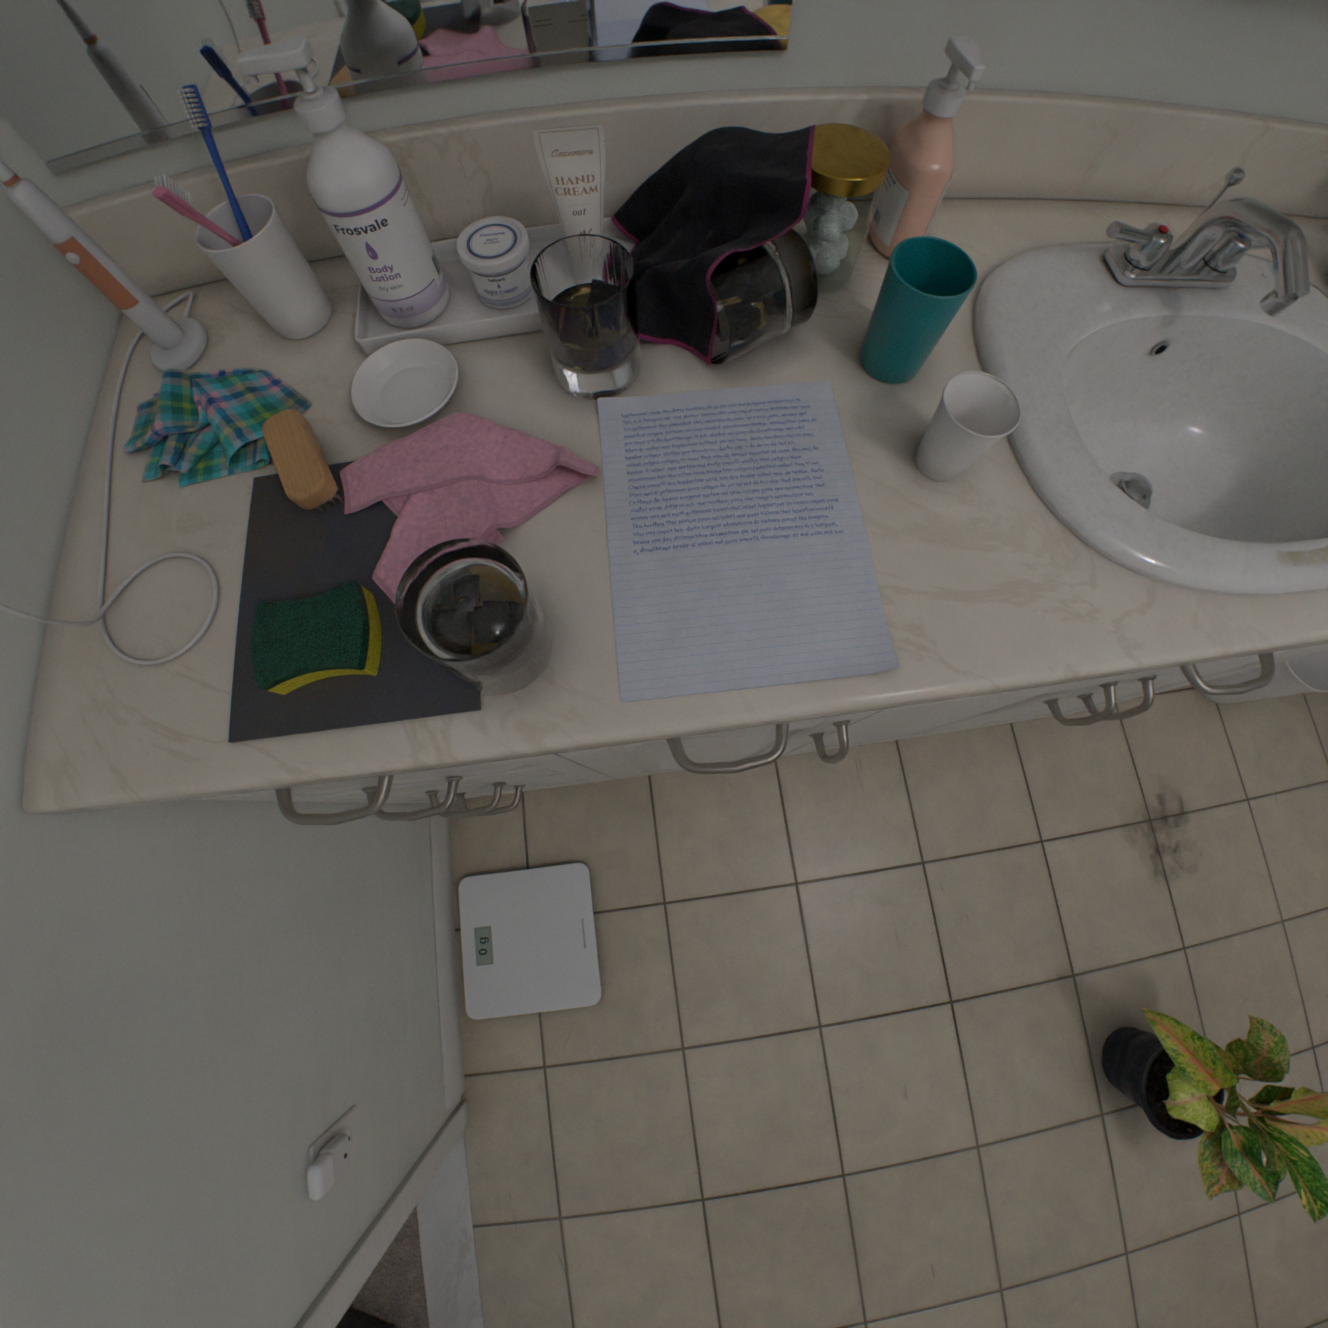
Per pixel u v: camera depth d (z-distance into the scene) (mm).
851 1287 964
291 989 644
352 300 489
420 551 412
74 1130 360
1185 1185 999
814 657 399
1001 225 521
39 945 367
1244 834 1187
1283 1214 974
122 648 400
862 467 441
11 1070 327
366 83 378
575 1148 1031
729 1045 1082
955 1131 1038
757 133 404
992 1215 995
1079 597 413
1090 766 1229
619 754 644
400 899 952
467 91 404
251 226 419
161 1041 456
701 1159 1027
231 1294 456
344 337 477
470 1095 1054
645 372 465
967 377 383
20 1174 314
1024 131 462
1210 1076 827
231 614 407
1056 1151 1024
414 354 459
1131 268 470
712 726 391
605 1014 1097
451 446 427
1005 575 418
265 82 362
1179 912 1144
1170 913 1144
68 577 416
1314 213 542
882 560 420
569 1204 1004
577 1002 1079
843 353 472
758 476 437
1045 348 458
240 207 403
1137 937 1132
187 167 409
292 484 394
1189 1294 941
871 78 429
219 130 389
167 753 379
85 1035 388
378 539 419
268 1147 554
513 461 436
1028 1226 988
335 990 730
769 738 720
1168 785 1217
